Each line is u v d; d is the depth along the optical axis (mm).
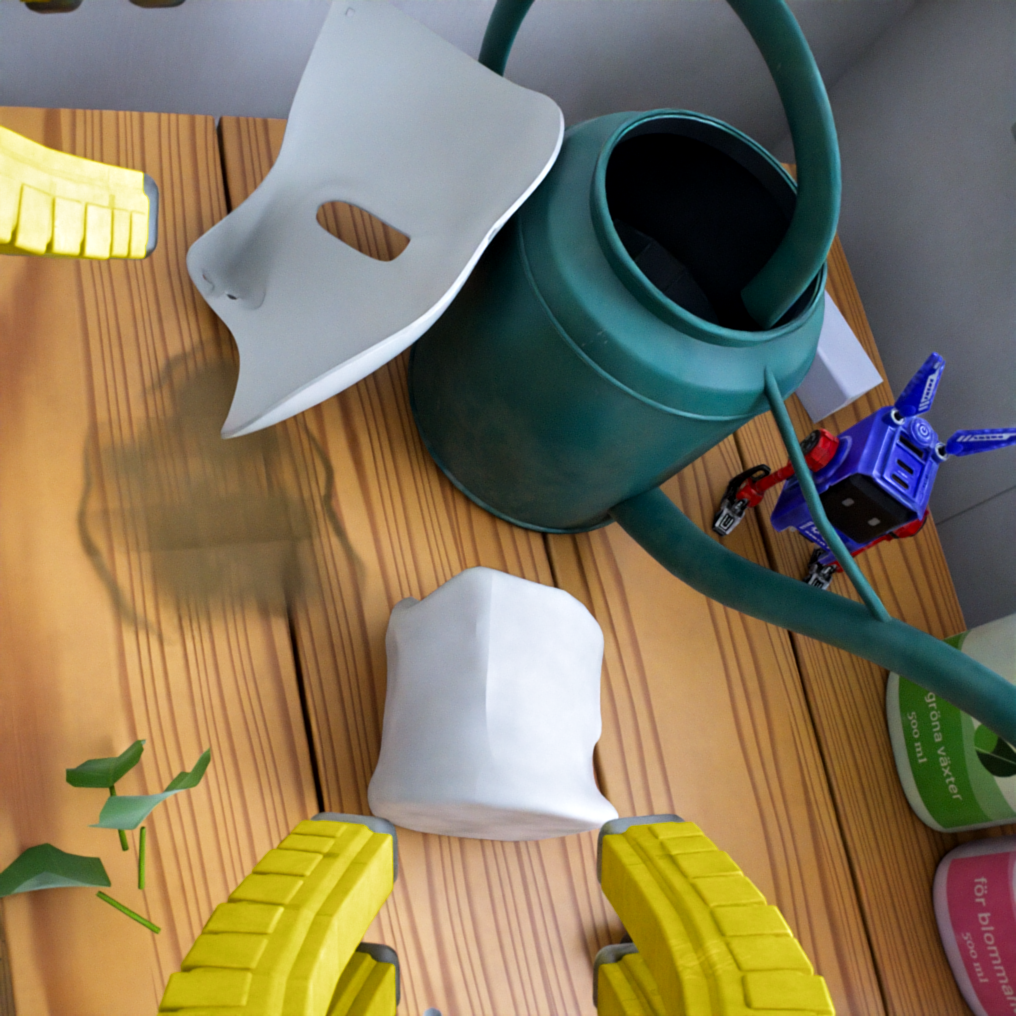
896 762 457
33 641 348
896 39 578
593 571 437
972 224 546
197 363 403
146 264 408
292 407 321
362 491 410
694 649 443
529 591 341
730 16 551
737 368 334
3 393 371
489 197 358
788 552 477
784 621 358
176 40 490
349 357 364
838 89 623
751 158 360
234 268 416
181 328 405
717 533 465
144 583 369
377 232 452
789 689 454
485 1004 363
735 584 374
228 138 440
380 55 407
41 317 386
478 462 404
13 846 326
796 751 445
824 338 492
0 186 200
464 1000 361
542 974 374
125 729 350
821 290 344
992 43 521
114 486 376
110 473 376
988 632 422
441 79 403
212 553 380
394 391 430
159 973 329
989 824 428
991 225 535
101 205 234
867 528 419
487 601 337
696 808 419
